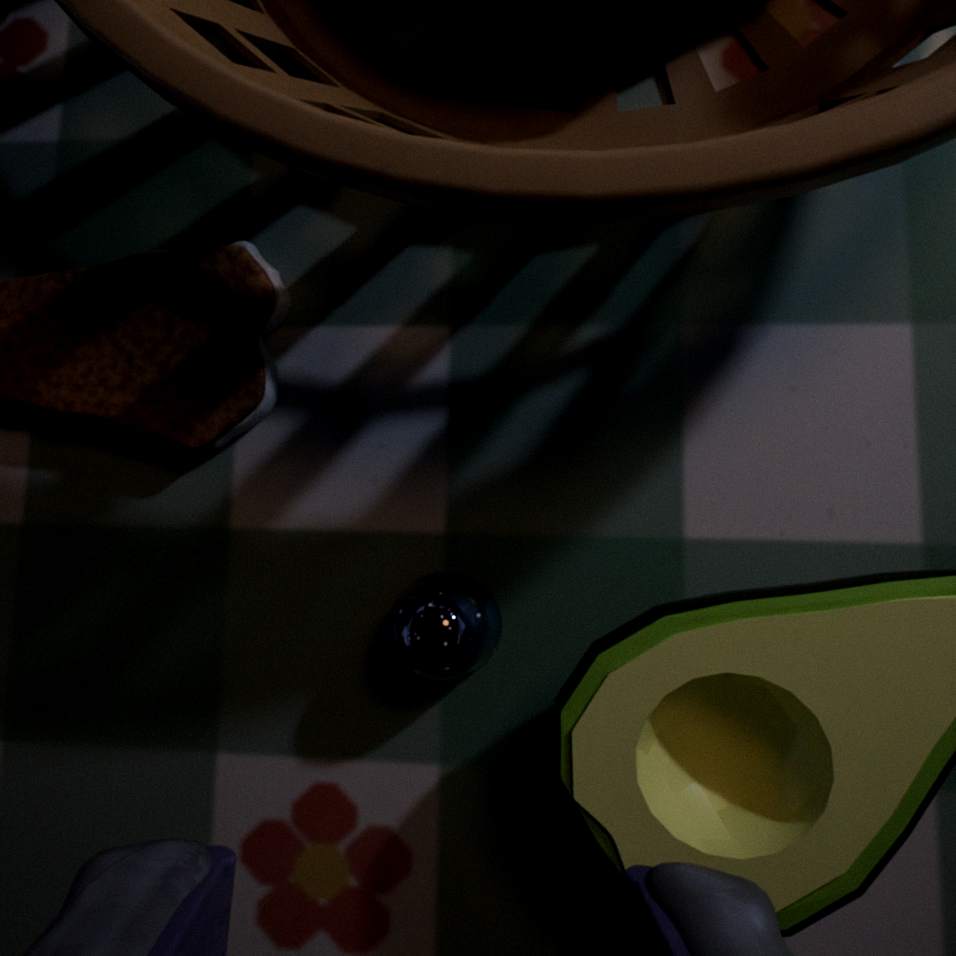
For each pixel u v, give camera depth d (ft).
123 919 0.240
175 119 0.898
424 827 0.772
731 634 0.658
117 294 0.834
